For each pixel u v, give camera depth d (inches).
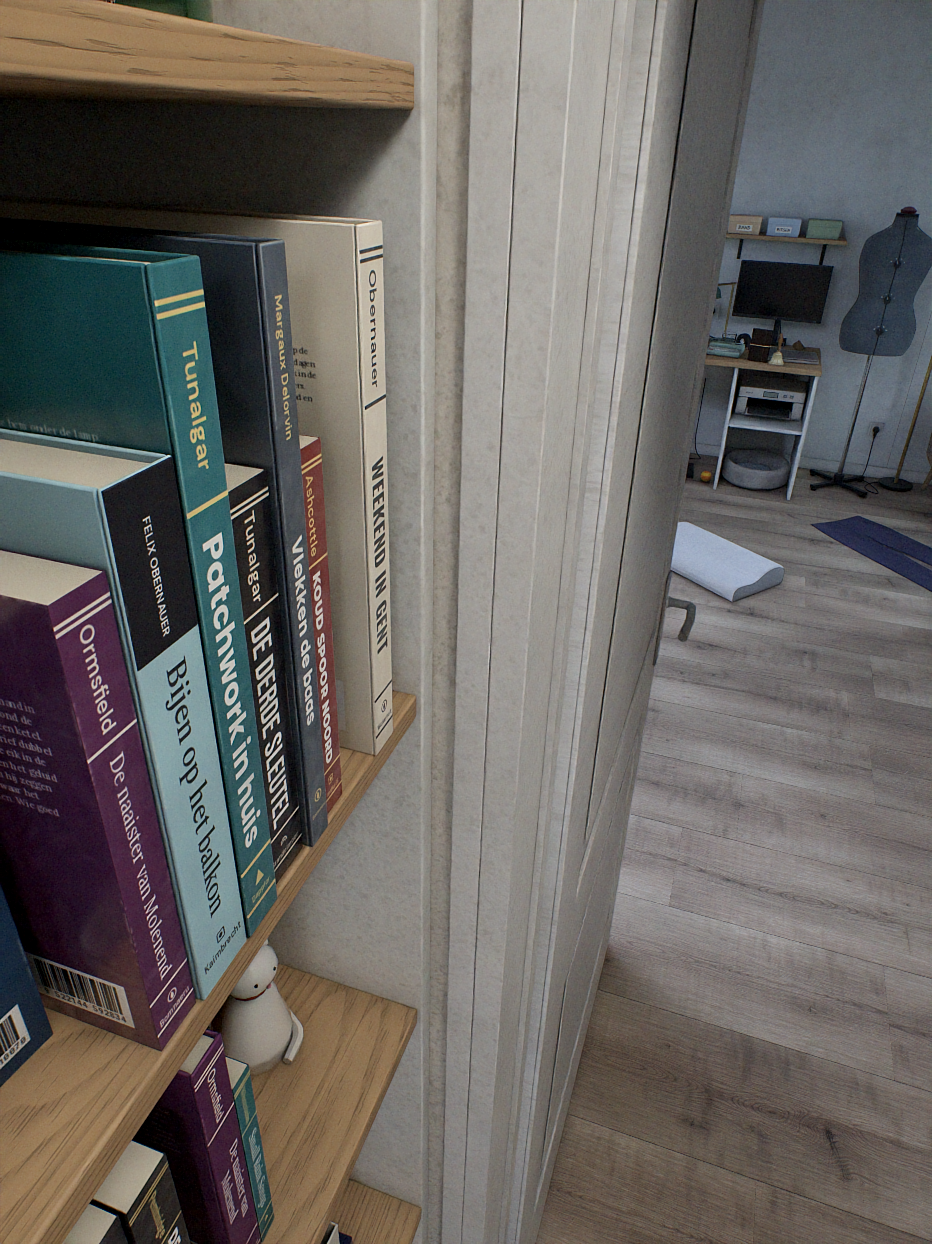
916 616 147.87
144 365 9.94
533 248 16.01
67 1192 11.27
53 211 15.37
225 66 9.97
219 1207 19.02
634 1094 72.71
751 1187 66.54
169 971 12.77
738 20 35.37
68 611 9.33
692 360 46.67
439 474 19.13
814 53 174.17
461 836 24.12
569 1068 63.88
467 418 18.06
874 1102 72.73
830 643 139.04
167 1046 13.07
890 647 138.51
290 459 13.02
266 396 12.25
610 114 17.30
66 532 9.76
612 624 34.72
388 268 16.50
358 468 15.82
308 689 15.17
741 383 195.87
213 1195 18.77
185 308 10.01
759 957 85.27
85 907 11.70
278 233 14.19
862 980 83.29
